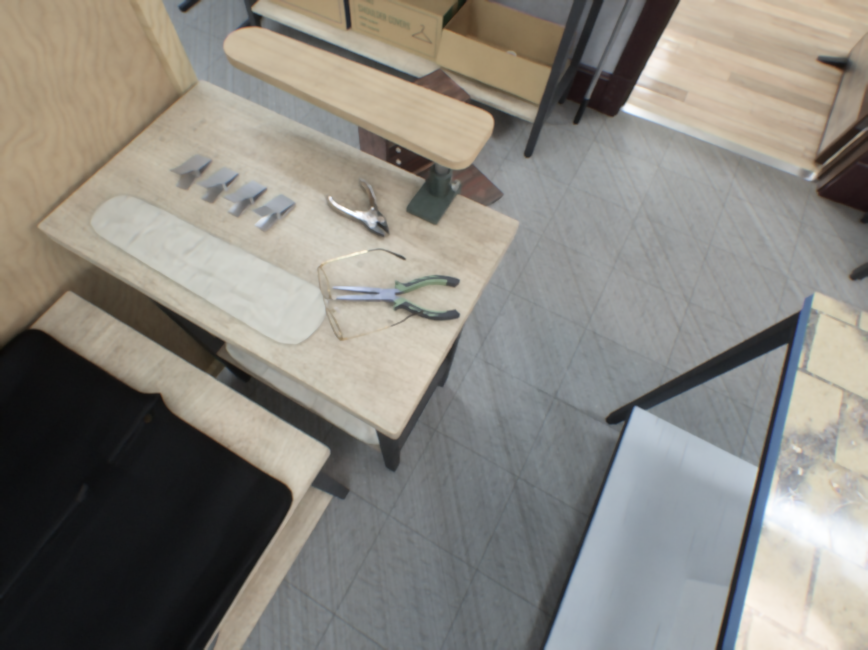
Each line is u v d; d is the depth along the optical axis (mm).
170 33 817
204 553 679
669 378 1601
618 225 1872
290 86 691
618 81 1983
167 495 712
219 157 823
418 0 1831
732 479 1245
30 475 721
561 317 1695
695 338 1666
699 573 1150
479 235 758
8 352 789
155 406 755
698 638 1001
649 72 2260
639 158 2025
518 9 1972
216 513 701
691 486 1236
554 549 1373
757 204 1925
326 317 693
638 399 1332
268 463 738
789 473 642
